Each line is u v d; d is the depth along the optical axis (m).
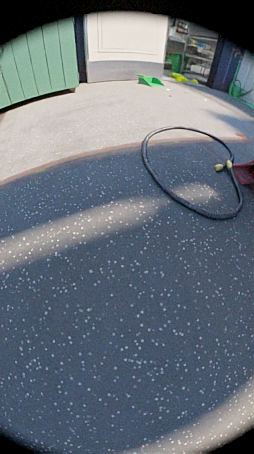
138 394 0.211
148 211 0.396
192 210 0.396
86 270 0.321
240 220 0.396
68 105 0.822
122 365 0.238
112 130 0.610
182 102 0.937
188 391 0.210
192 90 1.307
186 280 0.315
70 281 0.309
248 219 0.400
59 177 0.454
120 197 0.416
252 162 0.403
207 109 0.916
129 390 0.215
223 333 0.260
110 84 1.188
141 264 0.330
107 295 0.299
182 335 0.263
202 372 0.226
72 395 0.206
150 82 1.310
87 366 0.235
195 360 0.239
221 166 0.483
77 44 0.891
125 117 0.693
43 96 1.036
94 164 0.485
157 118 0.706
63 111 0.761
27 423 0.163
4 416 0.160
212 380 0.216
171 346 0.254
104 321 0.275
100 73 1.174
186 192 0.435
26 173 0.469
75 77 0.885
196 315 0.280
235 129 0.764
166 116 0.732
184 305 0.290
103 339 0.260
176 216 0.392
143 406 0.199
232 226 0.384
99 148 0.533
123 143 0.554
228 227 0.382
